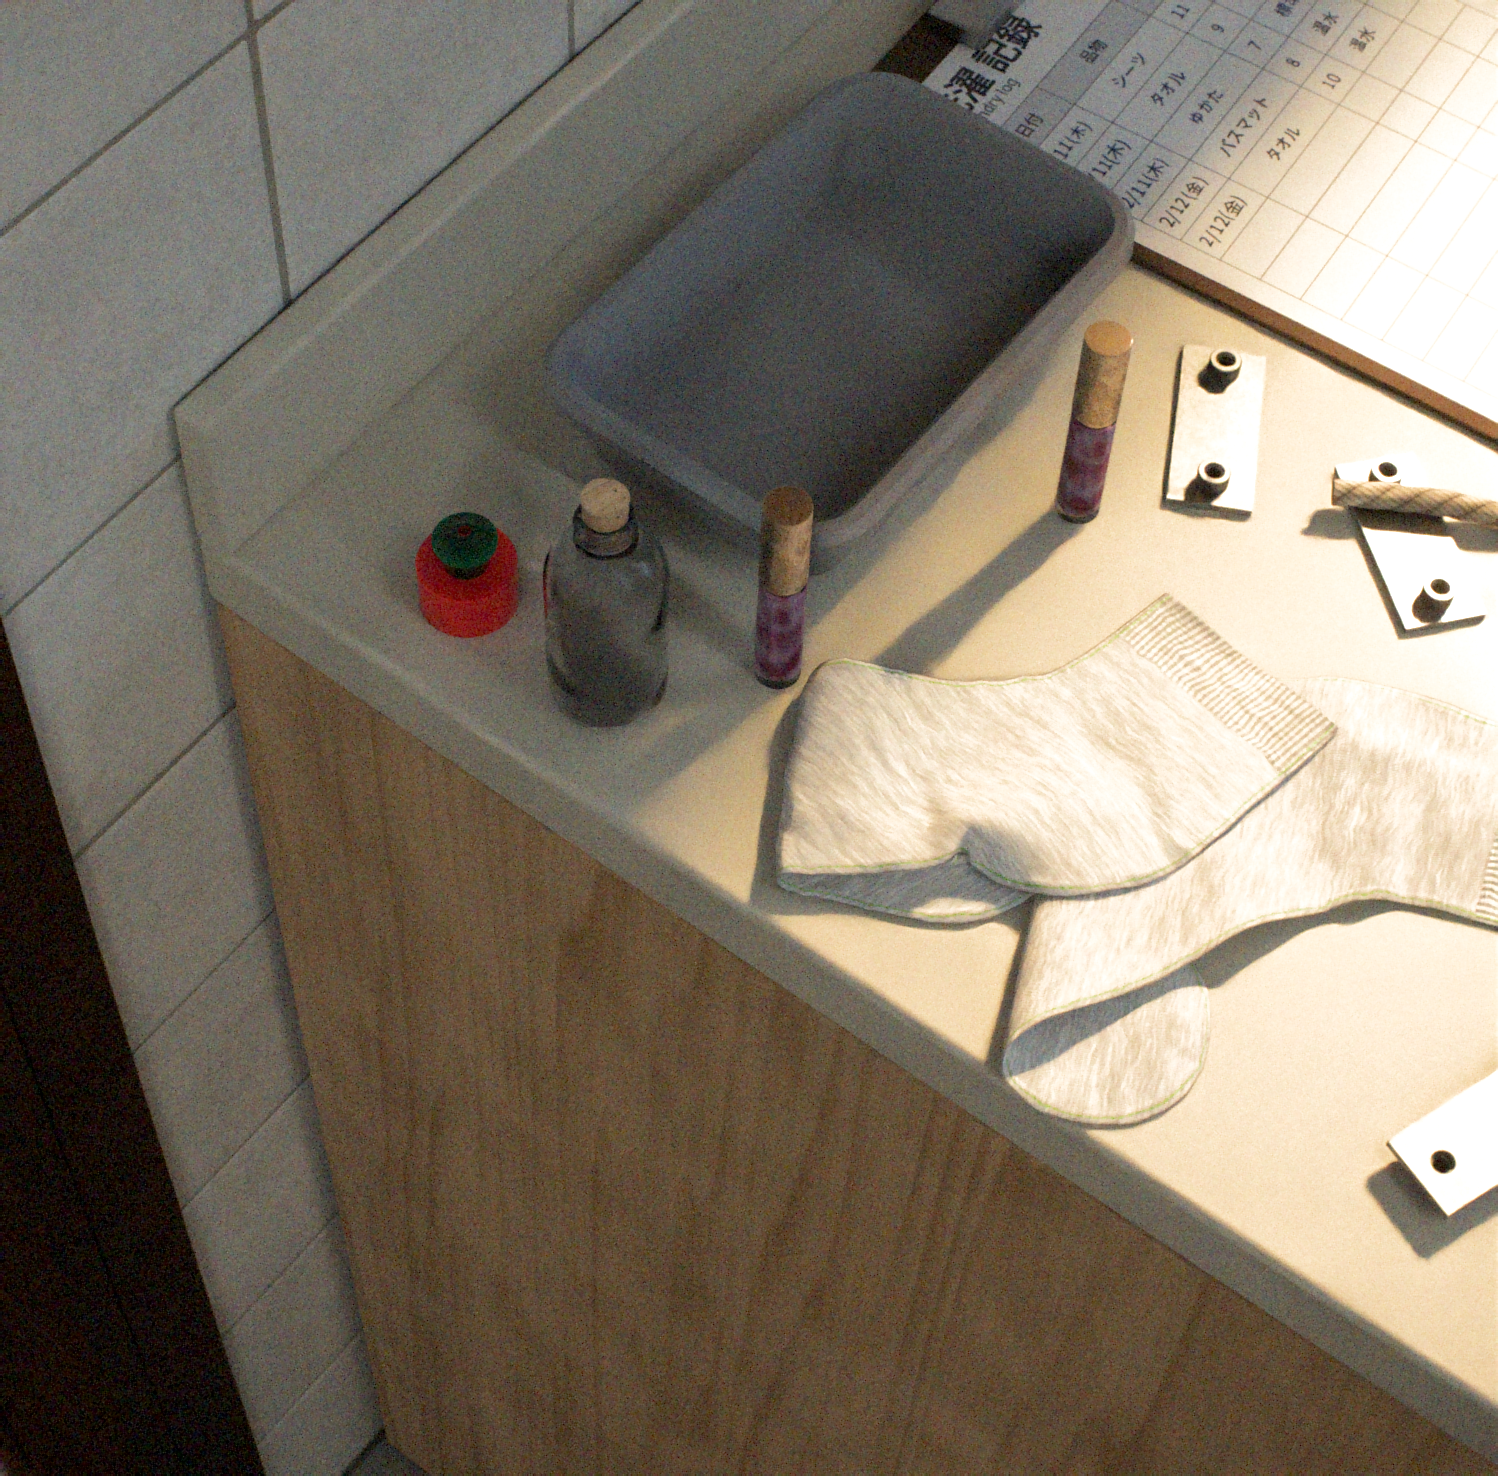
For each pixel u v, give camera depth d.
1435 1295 0.896
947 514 1.053
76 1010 1.144
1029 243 1.116
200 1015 1.252
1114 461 1.069
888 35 1.184
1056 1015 0.943
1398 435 1.079
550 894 1.052
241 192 0.952
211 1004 1.255
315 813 1.141
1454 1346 0.887
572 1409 1.466
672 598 1.030
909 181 1.135
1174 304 1.110
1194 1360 0.981
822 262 1.114
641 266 1.057
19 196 0.857
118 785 1.092
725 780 0.991
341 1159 1.423
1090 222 1.090
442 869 1.099
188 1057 1.264
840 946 0.958
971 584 1.037
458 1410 1.603
